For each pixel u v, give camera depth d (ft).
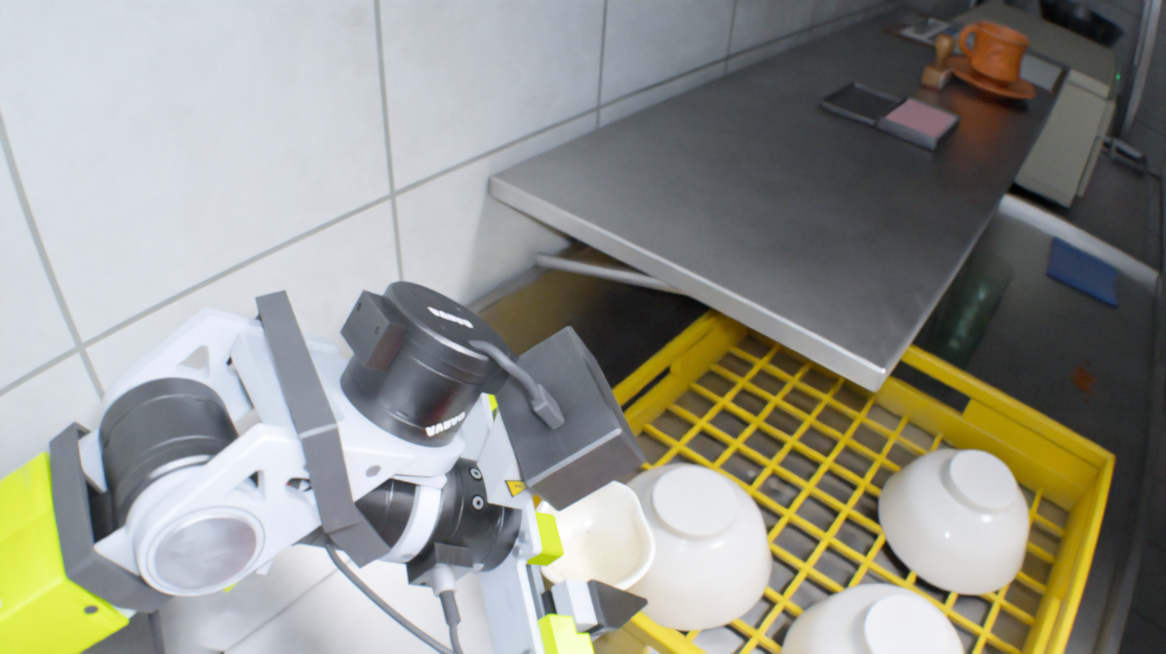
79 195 1.184
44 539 0.716
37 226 1.141
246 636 2.008
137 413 0.793
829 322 1.589
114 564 0.712
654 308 3.143
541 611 1.133
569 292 2.543
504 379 1.044
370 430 0.898
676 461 2.638
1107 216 4.489
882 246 1.858
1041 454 2.448
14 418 1.243
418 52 1.654
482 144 1.969
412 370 0.899
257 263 1.578
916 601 1.863
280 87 1.421
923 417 2.764
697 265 1.738
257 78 1.370
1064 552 2.178
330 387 0.934
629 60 2.304
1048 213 4.250
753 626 2.124
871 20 3.817
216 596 1.833
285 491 0.781
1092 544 1.946
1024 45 2.828
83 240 1.228
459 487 1.072
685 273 1.722
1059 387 3.024
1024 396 2.970
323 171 1.607
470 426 1.313
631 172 2.098
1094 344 3.294
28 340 1.212
